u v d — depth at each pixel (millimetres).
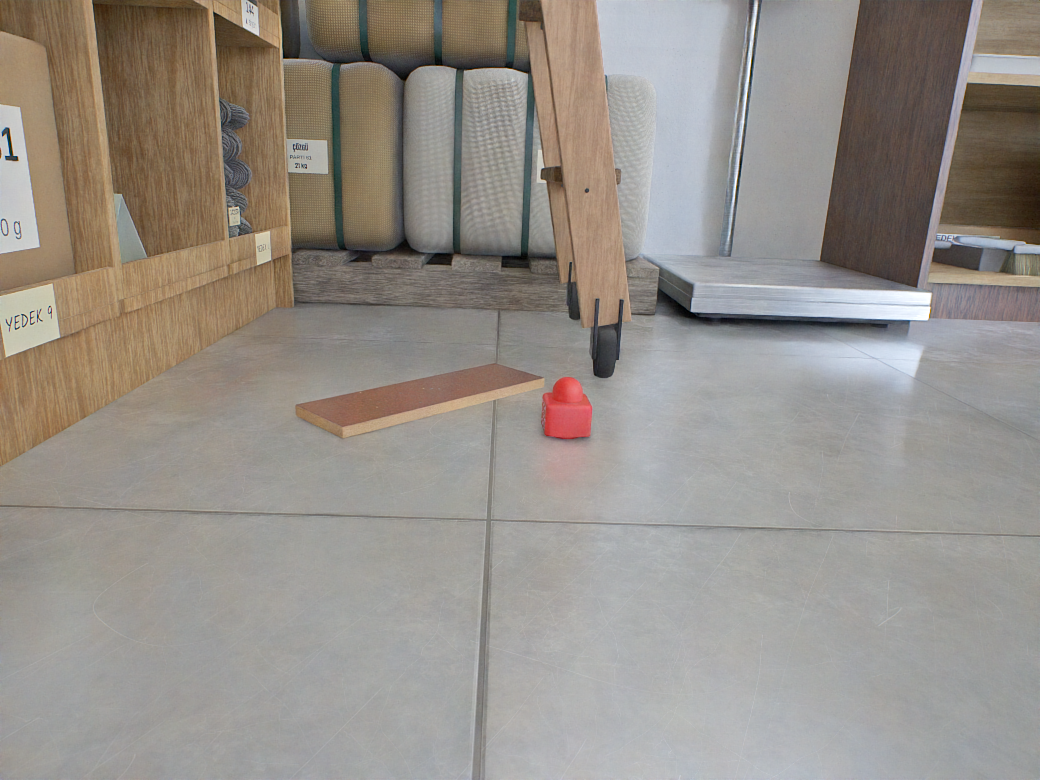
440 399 812
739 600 468
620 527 559
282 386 878
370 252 1640
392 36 1326
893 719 368
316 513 561
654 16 1776
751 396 919
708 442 750
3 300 573
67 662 384
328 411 757
